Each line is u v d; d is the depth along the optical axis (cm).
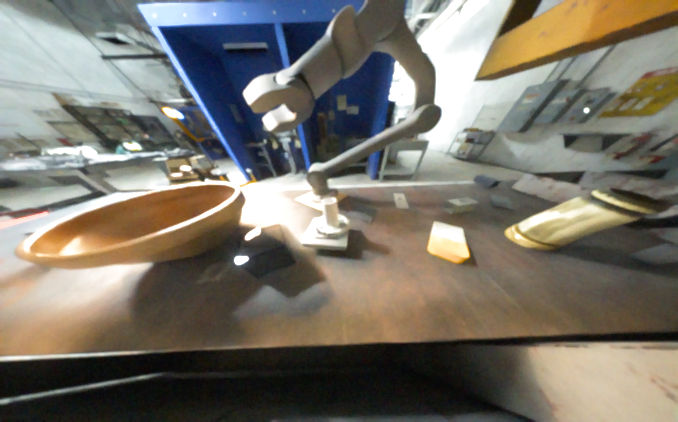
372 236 33.1
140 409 27.7
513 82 321.5
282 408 25.7
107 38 419.2
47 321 19.7
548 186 45.1
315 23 148.7
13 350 17.2
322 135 265.0
